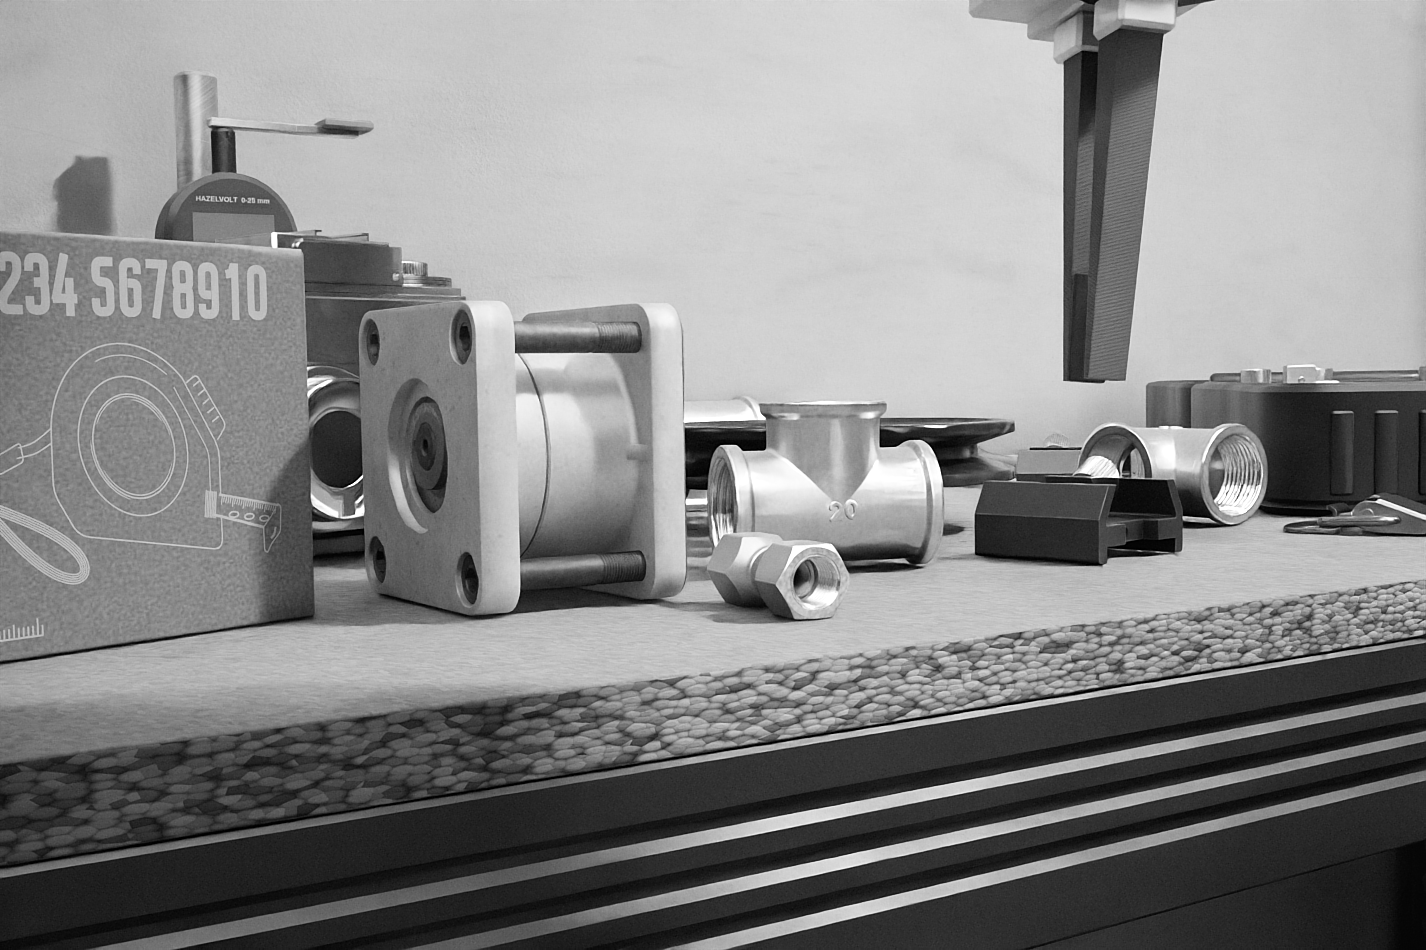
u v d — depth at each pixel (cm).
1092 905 37.2
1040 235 120.5
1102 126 50.3
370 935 27.7
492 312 37.9
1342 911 143.6
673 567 40.6
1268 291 134.7
